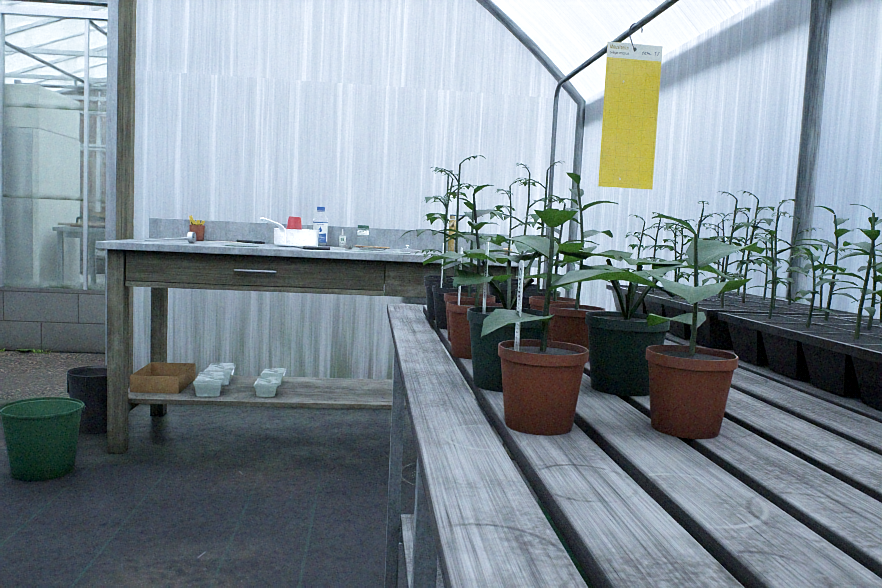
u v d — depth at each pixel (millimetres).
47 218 4993
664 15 2494
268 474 2726
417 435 655
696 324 703
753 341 1099
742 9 2119
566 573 398
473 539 437
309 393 3161
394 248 3540
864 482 575
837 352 892
